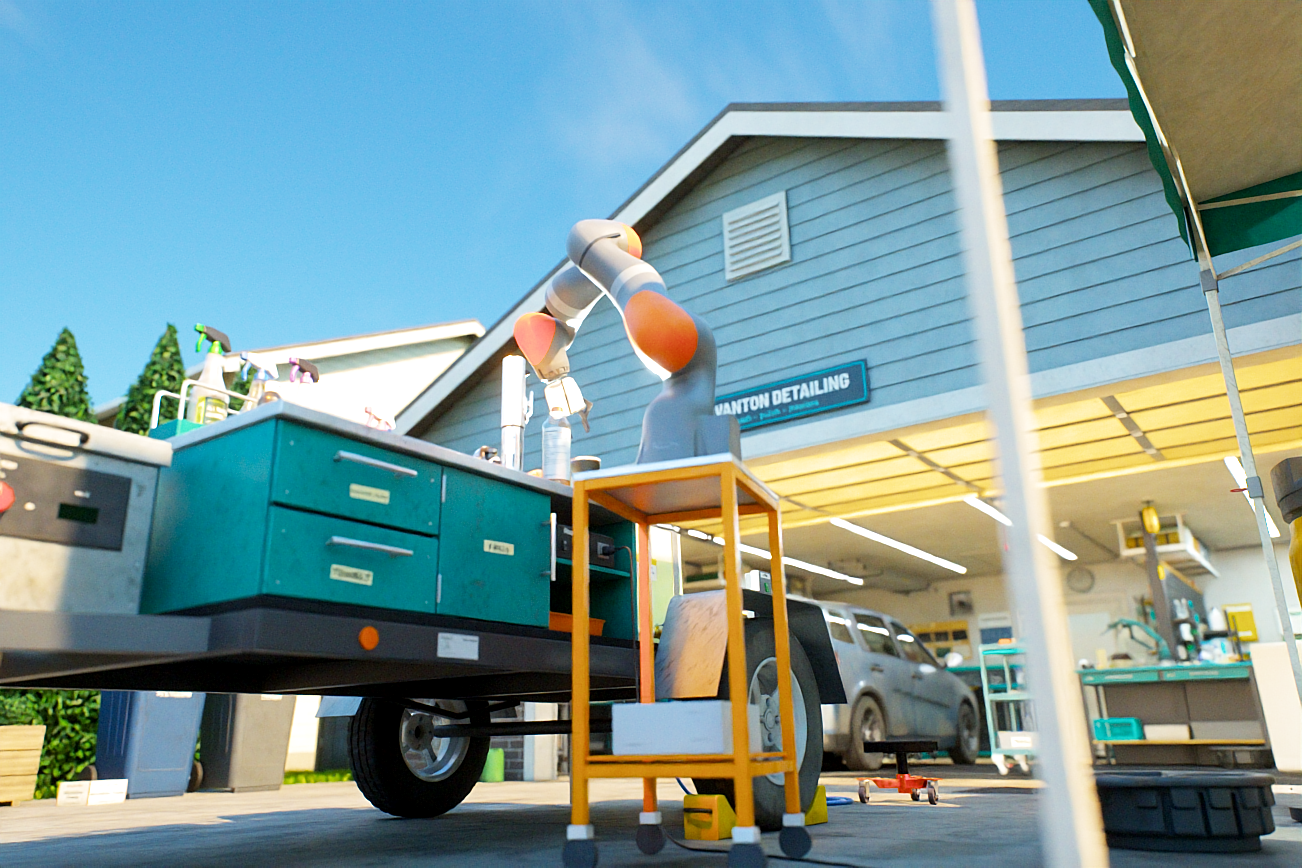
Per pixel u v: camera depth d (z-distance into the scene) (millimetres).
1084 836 669
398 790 3477
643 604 2382
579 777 1924
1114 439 6892
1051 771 690
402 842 2642
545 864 2075
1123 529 11048
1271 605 11806
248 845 2679
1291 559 3505
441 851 2386
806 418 6473
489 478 2334
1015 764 9676
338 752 11133
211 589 1880
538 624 2371
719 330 7096
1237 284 5132
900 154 6537
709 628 2690
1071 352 5547
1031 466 758
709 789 2671
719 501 2327
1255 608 11891
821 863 1993
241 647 1773
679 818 3289
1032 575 729
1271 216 3464
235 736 6394
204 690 2891
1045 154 5923
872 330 6341
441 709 3561
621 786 5943
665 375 2329
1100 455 7274
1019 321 5768
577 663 1995
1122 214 5568
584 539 2075
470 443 8427
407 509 2104
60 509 1804
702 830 2554
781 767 2039
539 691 3398
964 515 10218
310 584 1869
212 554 1908
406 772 3527
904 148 6532
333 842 2695
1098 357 5448
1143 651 10011
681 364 2278
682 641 2716
